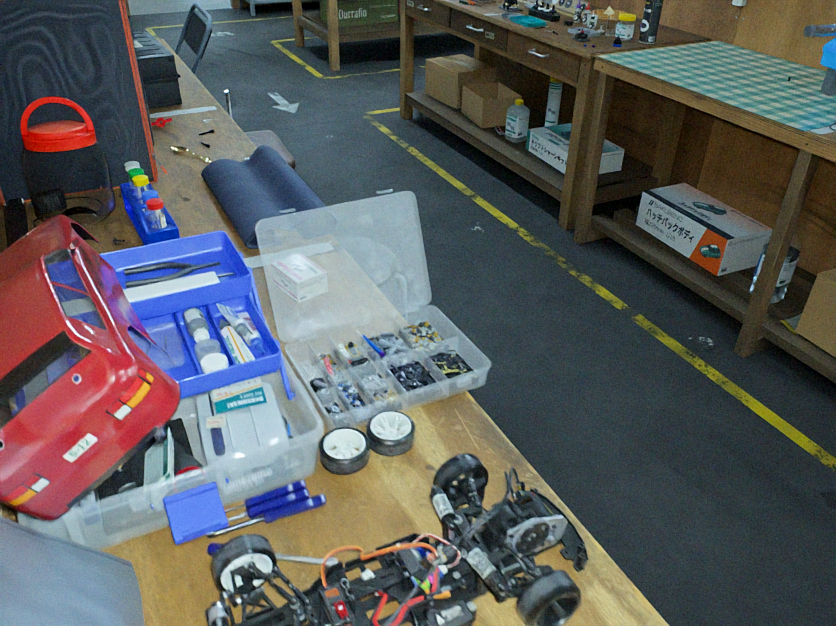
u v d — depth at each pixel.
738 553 1.705
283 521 0.813
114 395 0.668
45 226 0.917
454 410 0.977
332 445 0.905
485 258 2.898
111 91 1.470
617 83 3.444
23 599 0.604
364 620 0.701
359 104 4.567
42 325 0.684
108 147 1.522
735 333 2.478
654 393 2.199
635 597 0.738
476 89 3.915
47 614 0.609
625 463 1.948
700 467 1.940
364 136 4.074
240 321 0.918
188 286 0.906
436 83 4.105
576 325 2.504
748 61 2.594
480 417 0.966
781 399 2.185
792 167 2.710
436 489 0.775
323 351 1.085
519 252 2.945
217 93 4.718
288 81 4.977
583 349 2.386
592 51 2.690
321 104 4.555
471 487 0.786
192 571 0.756
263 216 1.377
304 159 3.766
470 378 1.009
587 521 1.779
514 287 2.712
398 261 2.867
